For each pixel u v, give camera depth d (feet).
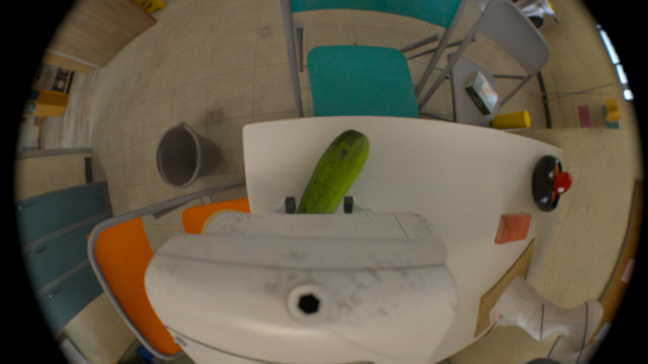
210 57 2.559
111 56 1.693
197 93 2.659
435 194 0.779
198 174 2.066
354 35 2.796
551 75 2.532
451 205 0.800
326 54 1.533
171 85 2.525
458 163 0.771
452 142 0.752
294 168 0.699
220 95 2.735
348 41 2.811
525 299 0.757
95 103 1.975
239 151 2.939
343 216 0.497
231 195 3.032
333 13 2.664
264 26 2.580
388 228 0.447
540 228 1.028
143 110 2.489
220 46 2.543
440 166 0.762
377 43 2.862
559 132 0.996
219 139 2.863
